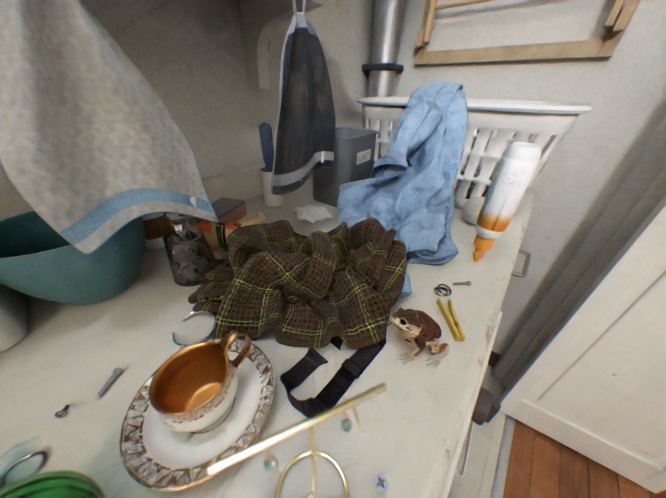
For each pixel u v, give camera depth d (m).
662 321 0.637
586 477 0.900
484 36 0.769
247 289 0.354
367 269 0.387
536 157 0.366
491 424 1.037
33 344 0.318
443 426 0.246
